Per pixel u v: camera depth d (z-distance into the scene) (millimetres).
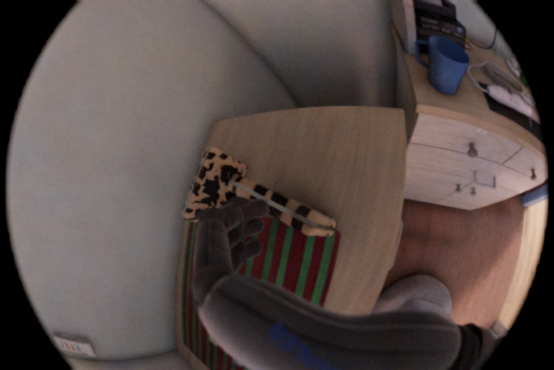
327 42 398
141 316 273
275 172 285
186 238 378
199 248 68
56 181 114
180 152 373
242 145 344
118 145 237
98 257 202
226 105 463
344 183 221
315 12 293
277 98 668
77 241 158
